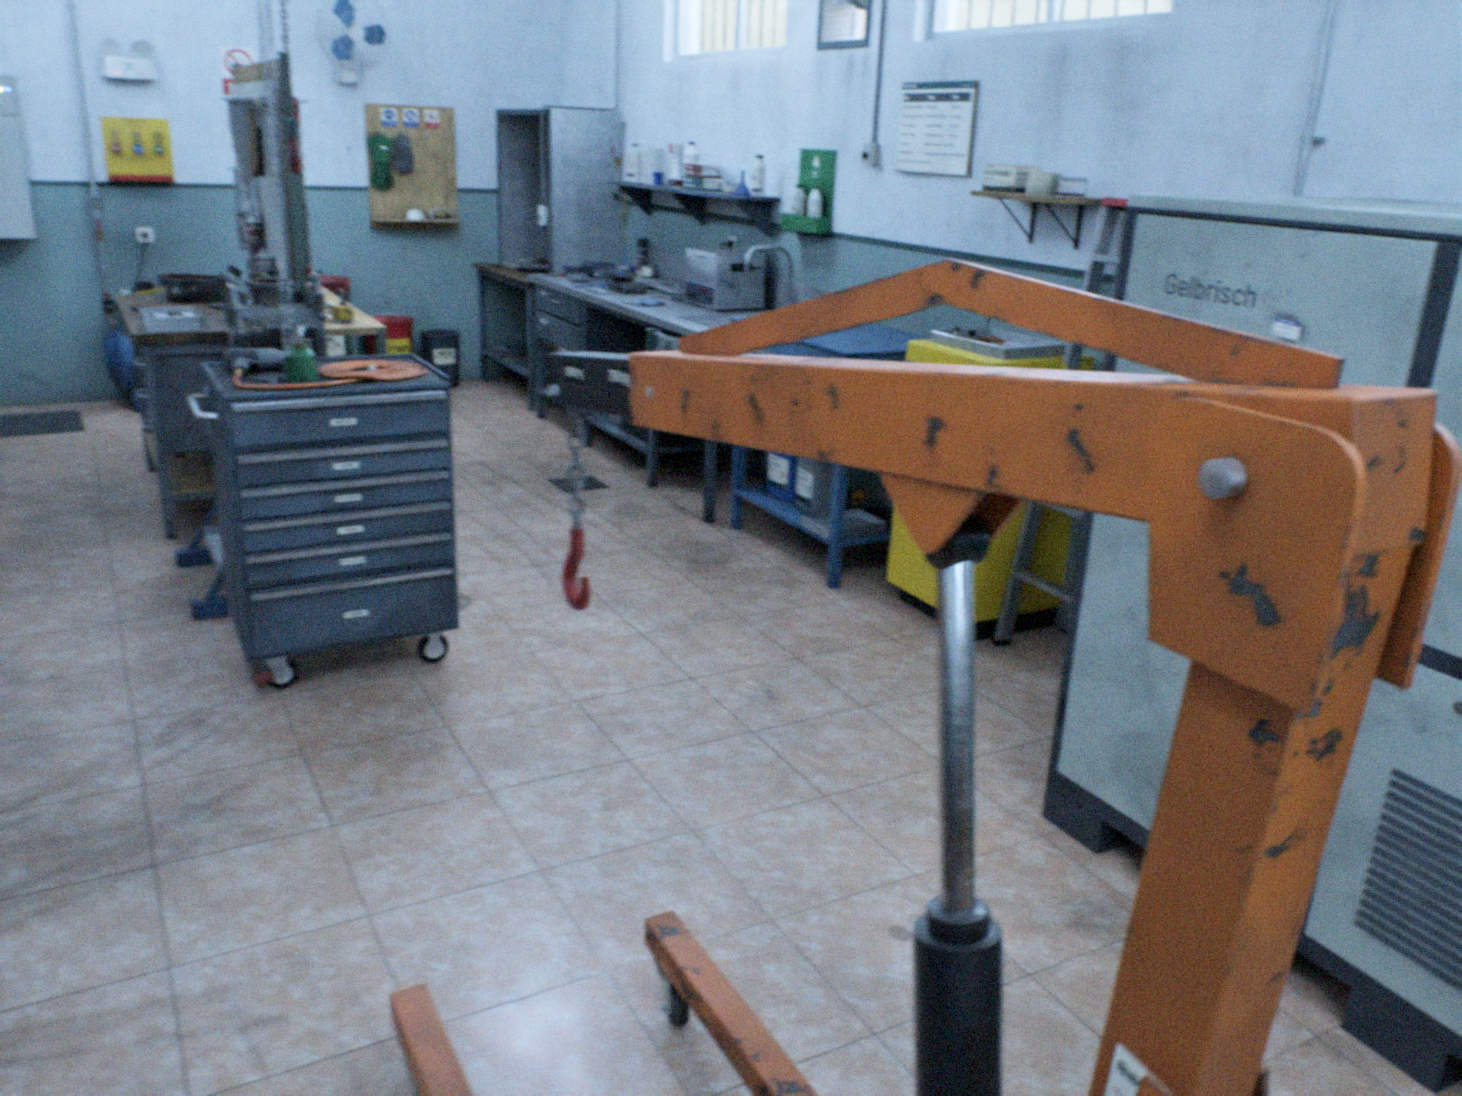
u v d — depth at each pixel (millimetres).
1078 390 810
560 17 7830
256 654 3513
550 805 3089
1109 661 2850
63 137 6718
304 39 7151
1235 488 686
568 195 7163
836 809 3126
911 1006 2421
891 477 1021
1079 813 3005
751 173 5941
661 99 6708
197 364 4807
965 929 1041
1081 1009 2433
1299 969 2582
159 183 7013
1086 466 812
